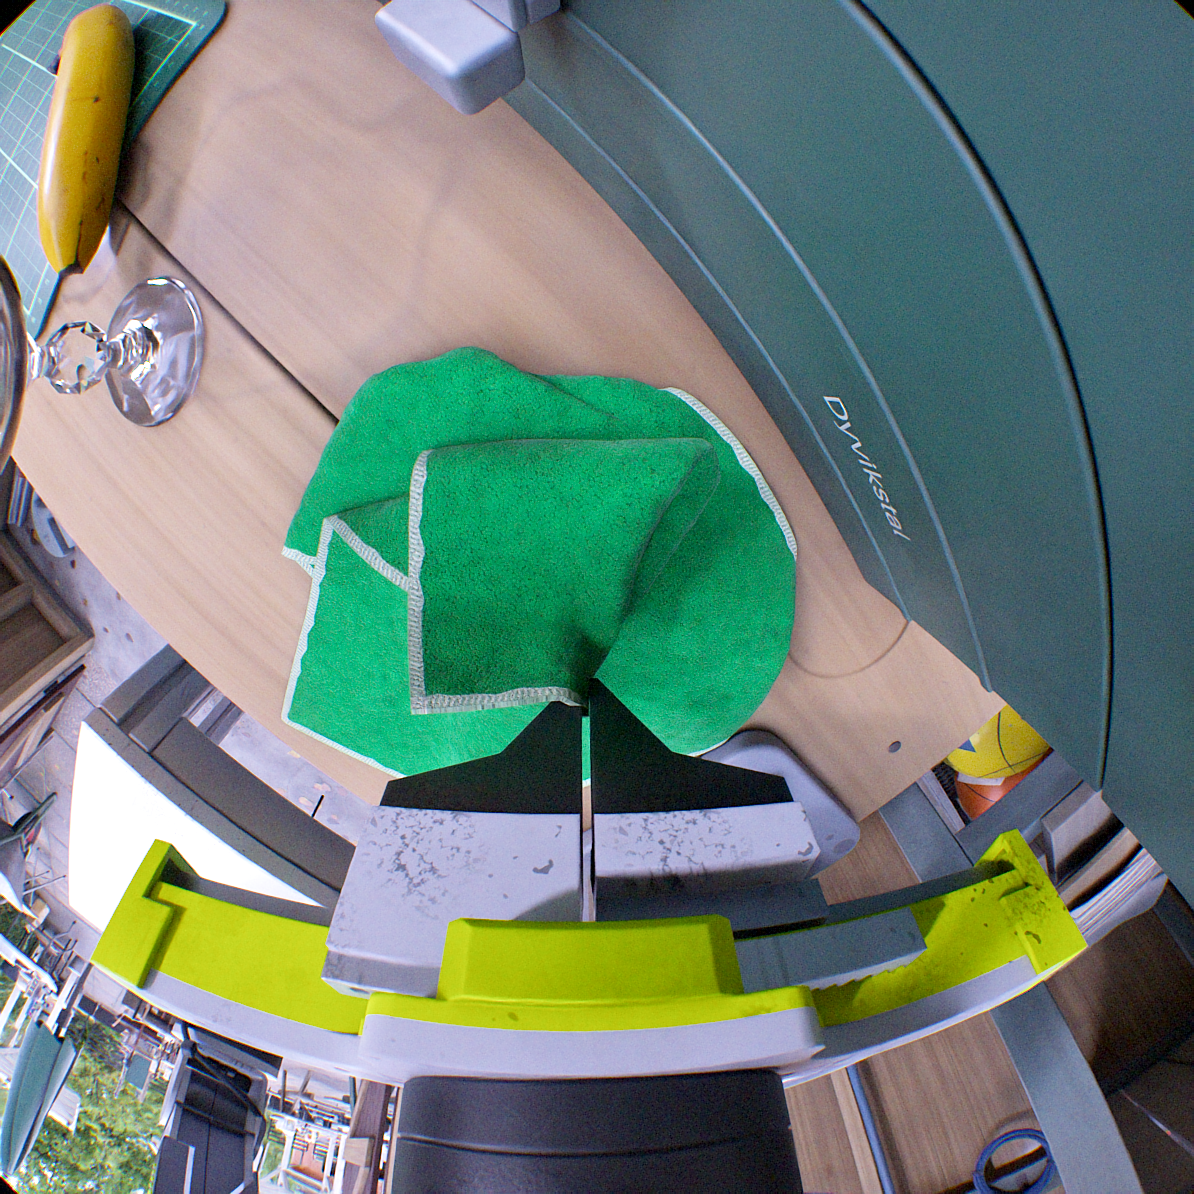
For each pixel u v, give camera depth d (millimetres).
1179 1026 276
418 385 124
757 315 102
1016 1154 370
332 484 143
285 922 63
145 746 185
